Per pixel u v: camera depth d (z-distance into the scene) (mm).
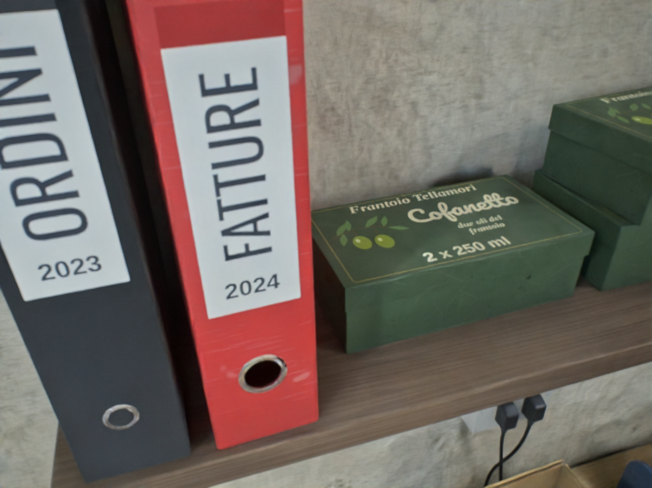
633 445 1084
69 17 220
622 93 553
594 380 916
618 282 515
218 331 326
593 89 602
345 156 554
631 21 571
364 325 446
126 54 445
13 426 609
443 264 438
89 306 292
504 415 767
